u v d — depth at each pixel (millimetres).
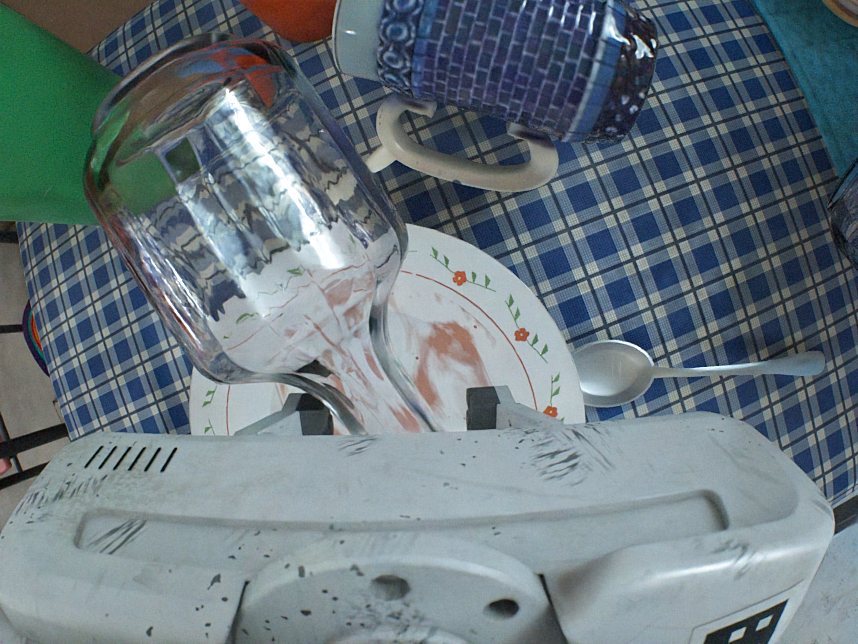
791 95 264
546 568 86
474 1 177
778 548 70
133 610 72
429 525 102
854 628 379
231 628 78
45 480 105
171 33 317
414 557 73
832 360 272
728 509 95
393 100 242
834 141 257
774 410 280
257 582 77
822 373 274
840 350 271
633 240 289
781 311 277
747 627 74
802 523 75
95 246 339
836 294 269
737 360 283
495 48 184
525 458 121
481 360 298
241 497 107
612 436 128
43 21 520
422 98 224
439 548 75
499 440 130
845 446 268
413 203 305
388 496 109
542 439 129
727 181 277
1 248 1028
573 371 275
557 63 183
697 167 279
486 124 296
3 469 518
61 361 349
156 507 101
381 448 127
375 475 116
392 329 307
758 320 280
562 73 185
